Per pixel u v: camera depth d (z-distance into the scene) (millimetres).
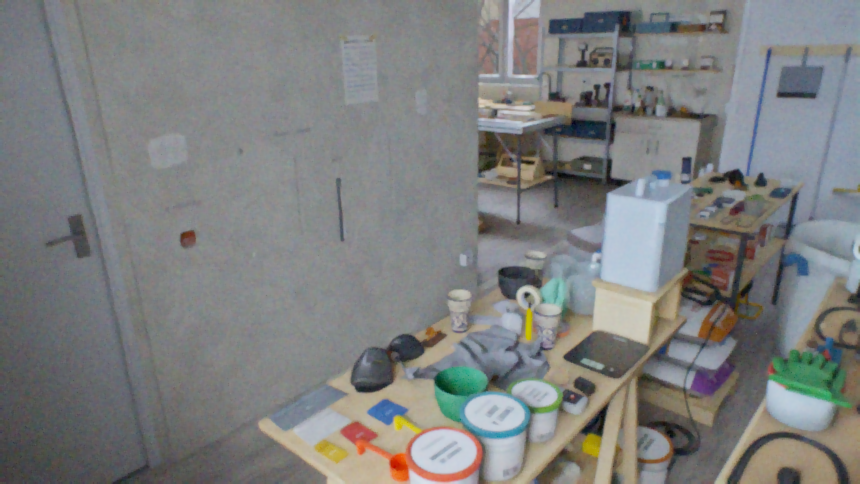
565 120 5575
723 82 5981
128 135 2040
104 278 2131
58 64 1874
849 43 4057
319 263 2810
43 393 2062
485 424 1187
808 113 4310
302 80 2524
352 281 3003
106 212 2058
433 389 1531
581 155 7220
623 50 6549
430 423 1398
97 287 2120
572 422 1391
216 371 2504
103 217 2055
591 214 5610
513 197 6256
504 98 7639
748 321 3505
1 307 1914
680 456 2415
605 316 1770
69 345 2091
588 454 2013
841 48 4075
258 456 2468
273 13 2357
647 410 2707
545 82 7278
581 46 6493
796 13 4202
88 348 2142
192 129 2204
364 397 1504
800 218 4522
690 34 6063
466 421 1194
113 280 2127
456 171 3463
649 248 1631
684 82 6221
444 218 3470
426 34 3035
